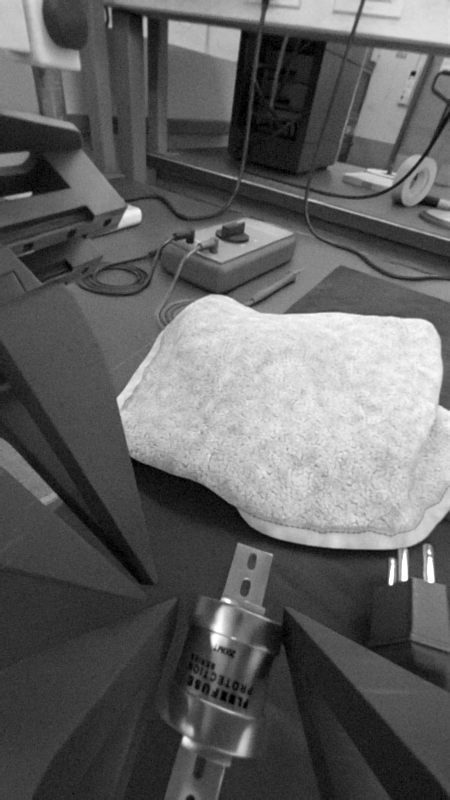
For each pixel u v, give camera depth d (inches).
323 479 7.25
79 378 3.14
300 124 29.05
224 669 3.54
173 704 3.48
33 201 3.67
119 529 3.36
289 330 9.68
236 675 3.53
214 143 40.48
